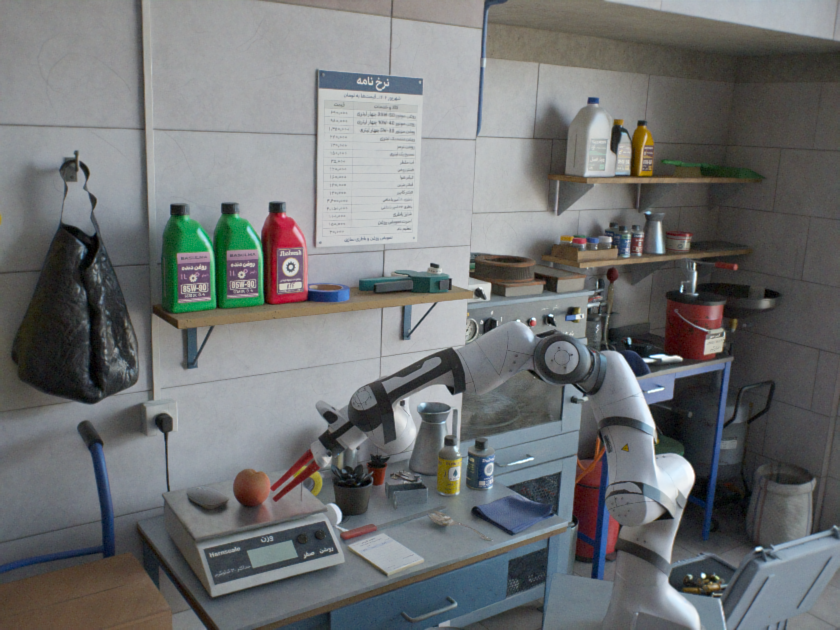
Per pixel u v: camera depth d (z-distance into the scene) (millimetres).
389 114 2122
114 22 1712
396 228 2204
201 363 1972
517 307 2729
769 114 3856
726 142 4051
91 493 1884
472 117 2279
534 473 2932
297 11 1932
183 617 2082
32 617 1496
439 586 1840
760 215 3942
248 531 1766
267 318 1857
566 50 3346
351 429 1847
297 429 2161
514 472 2873
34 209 1696
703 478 3931
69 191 1728
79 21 1674
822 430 3790
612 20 2891
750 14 2866
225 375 2014
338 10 1991
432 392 2396
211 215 1913
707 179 3663
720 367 3599
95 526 1905
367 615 1737
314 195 2053
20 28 1617
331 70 2006
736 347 4113
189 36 1803
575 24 3042
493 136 3223
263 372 2071
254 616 1601
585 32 3274
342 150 2066
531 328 2785
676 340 3562
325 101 2013
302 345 2119
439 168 2251
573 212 3552
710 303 3474
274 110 1949
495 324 2652
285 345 2091
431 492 2175
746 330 4060
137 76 1759
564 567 3131
